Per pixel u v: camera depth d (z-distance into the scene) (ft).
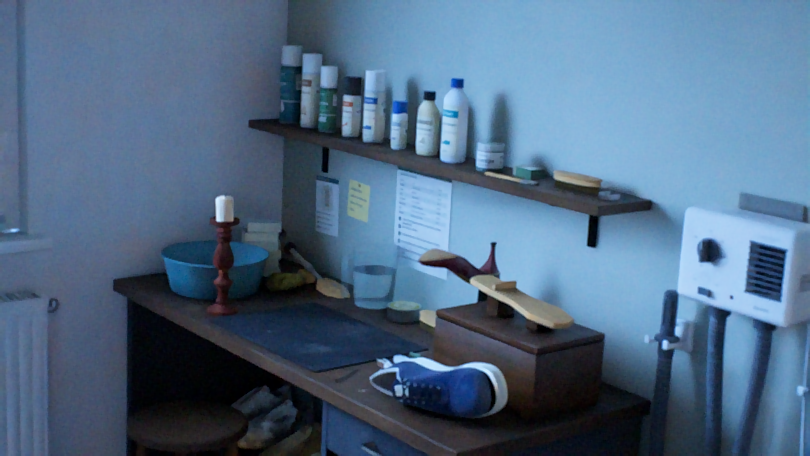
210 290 10.216
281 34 11.408
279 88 11.509
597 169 8.634
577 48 8.674
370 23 10.464
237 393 11.677
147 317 10.916
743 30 7.602
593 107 8.609
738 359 7.859
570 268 8.924
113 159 10.605
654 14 8.121
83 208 10.521
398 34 10.189
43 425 10.314
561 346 7.919
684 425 8.247
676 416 8.293
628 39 8.311
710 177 7.896
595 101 8.590
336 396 8.279
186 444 9.864
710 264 7.548
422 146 9.583
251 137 11.423
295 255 11.049
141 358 10.959
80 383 10.825
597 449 8.219
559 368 7.949
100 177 10.563
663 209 8.215
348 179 10.913
